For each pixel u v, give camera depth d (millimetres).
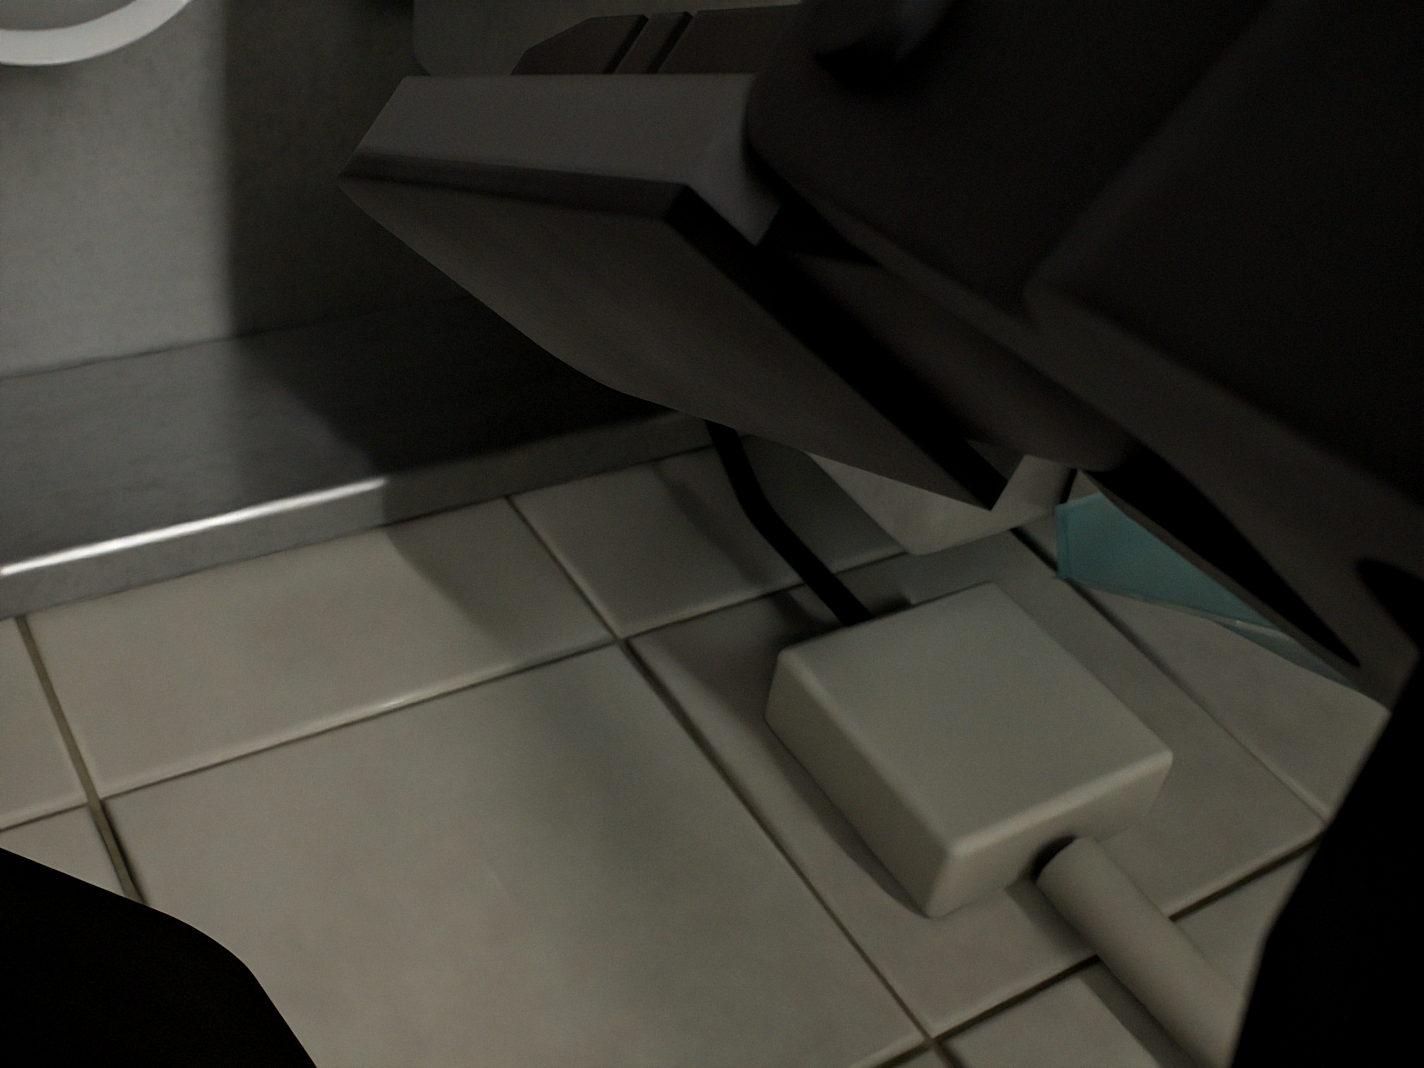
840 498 532
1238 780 454
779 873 403
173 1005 79
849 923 394
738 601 487
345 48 472
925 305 55
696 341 72
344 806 398
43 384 479
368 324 532
